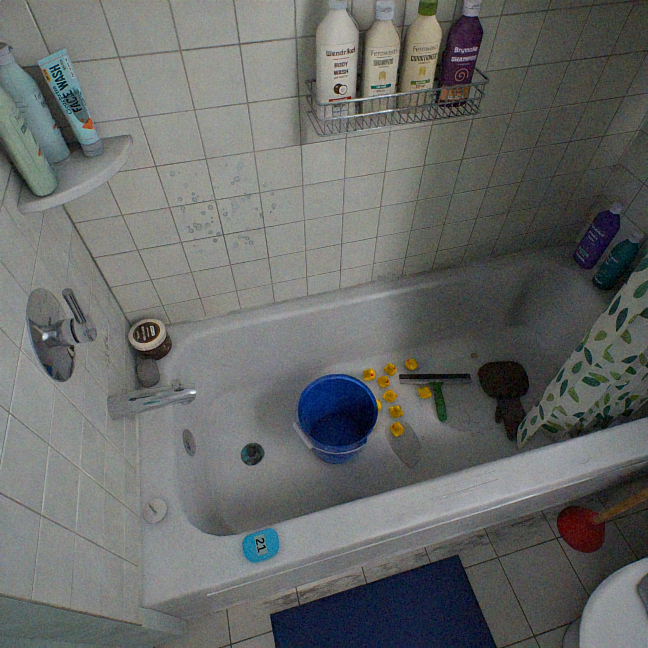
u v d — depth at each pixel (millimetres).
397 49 825
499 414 1459
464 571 1306
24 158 704
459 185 1227
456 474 1069
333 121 896
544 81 1046
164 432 1135
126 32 758
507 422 1442
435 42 828
